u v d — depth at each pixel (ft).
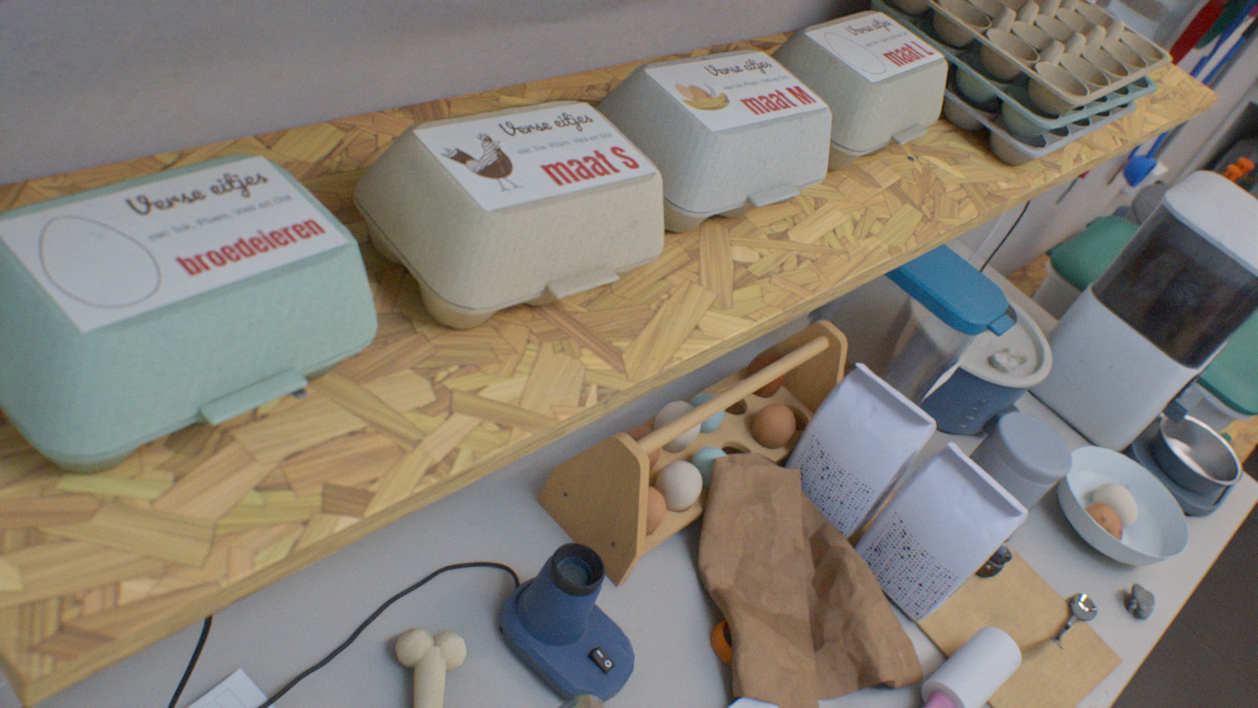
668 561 3.731
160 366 1.342
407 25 2.102
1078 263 5.809
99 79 1.719
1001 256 7.553
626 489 3.397
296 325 1.486
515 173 1.784
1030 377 4.552
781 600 3.727
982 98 3.025
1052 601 4.222
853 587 3.689
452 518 3.549
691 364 2.032
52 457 1.321
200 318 1.360
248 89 1.940
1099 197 8.628
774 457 4.043
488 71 2.365
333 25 1.974
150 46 1.742
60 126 1.729
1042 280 8.227
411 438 1.643
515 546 3.557
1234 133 11.033
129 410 1.334
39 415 1.302
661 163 2.145
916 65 2.675
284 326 1.470
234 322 1.403
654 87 2.154
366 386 1.684
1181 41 6.136
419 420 1.673
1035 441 4.169
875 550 3.914
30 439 1.319
